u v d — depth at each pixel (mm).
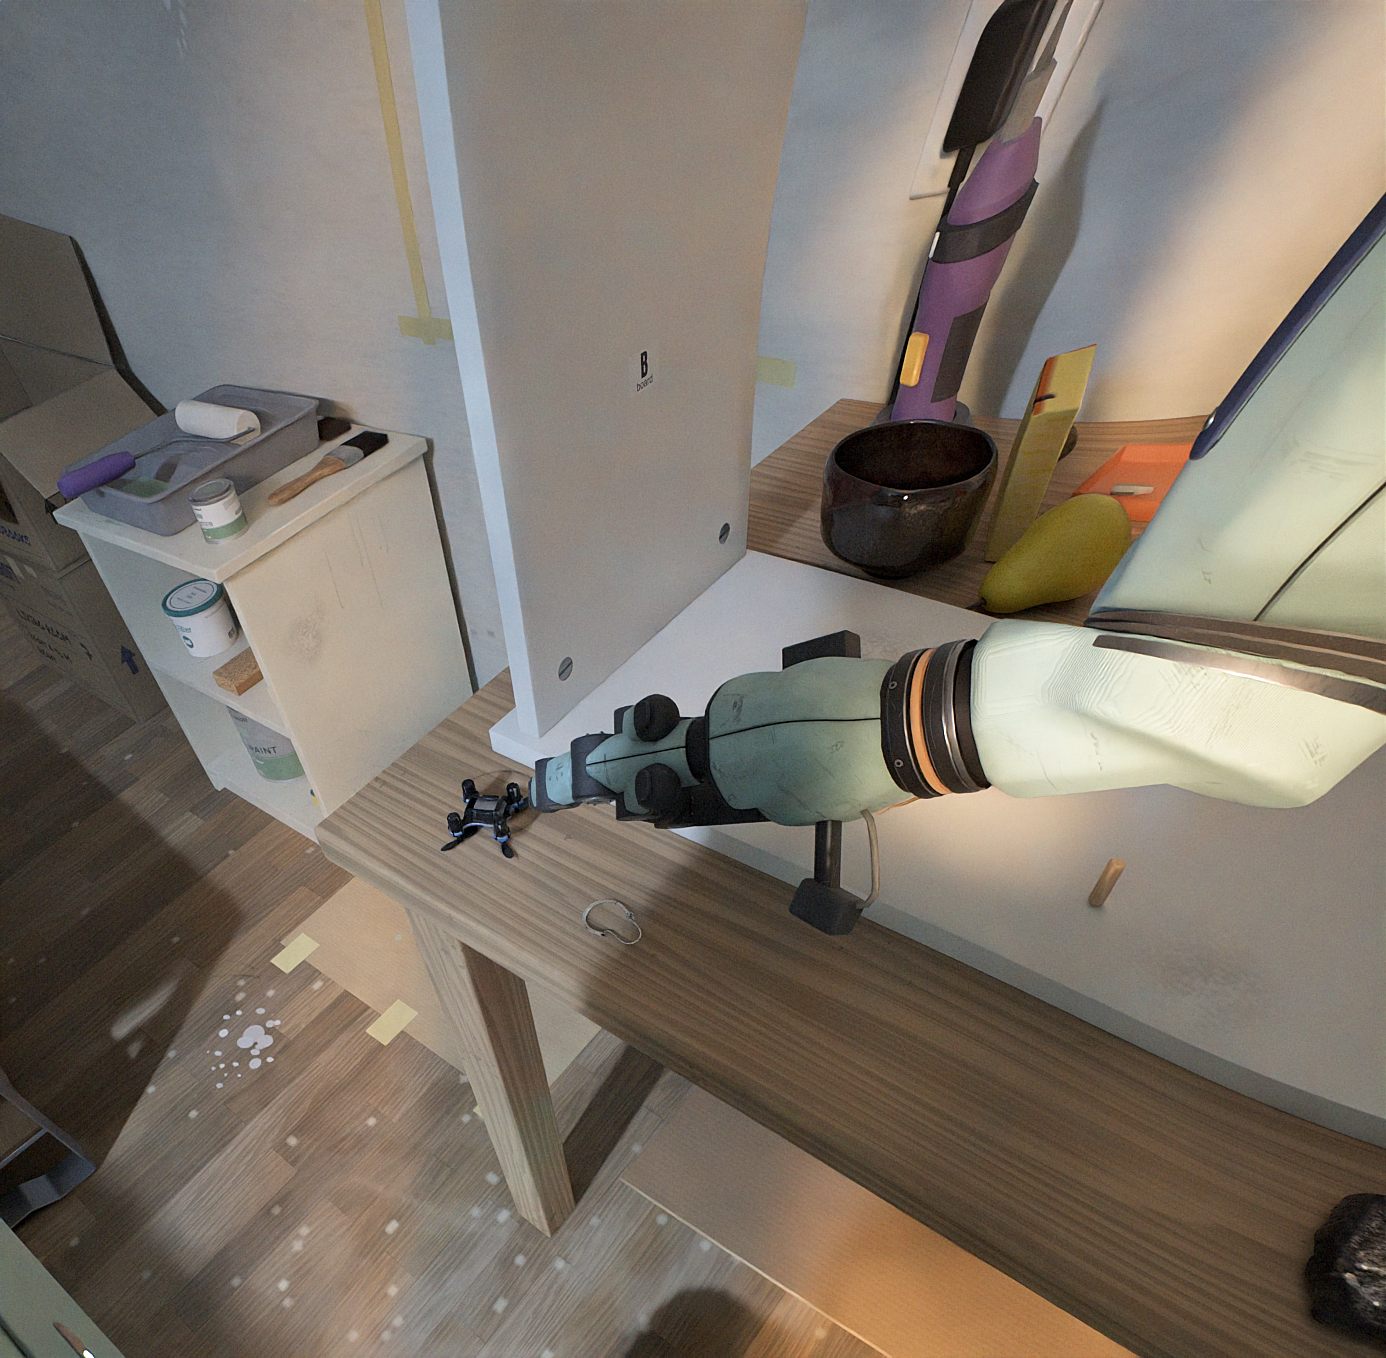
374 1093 1359
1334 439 196
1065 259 731
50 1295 188
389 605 1415
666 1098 1274
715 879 515
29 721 2165
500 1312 1132
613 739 405
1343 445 196
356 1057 1405
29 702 2220
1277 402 204
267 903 1645
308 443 1316
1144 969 415
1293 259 689
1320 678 240
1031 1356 719
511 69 356
